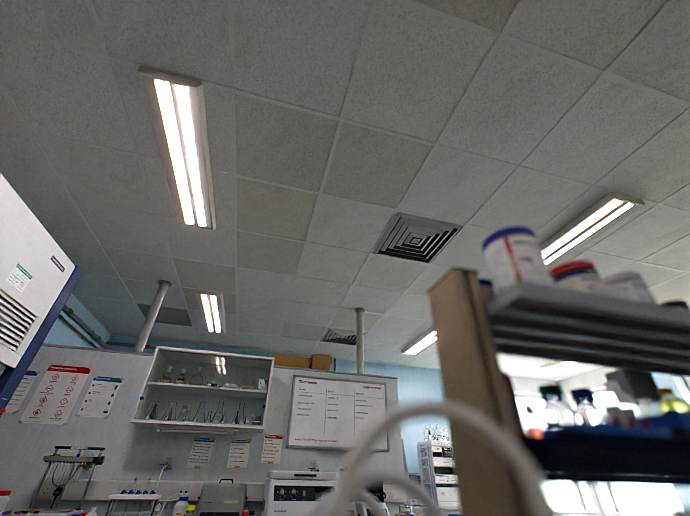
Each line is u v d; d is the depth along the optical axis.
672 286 3.260
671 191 2.200
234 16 1.407
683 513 0.393
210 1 1.364
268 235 2.693
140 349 2.976
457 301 0.710
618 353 0.918
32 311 1.870
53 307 2.043
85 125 1.868
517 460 0.352
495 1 1.344
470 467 0.582
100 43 1.504
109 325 4.457
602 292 0.742
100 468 2.289
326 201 2.348
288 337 4.704
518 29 1.426
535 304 0.713
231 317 4.140
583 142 1.894
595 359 1.010
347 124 1.829
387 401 3.101
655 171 2.062
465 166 2.059
